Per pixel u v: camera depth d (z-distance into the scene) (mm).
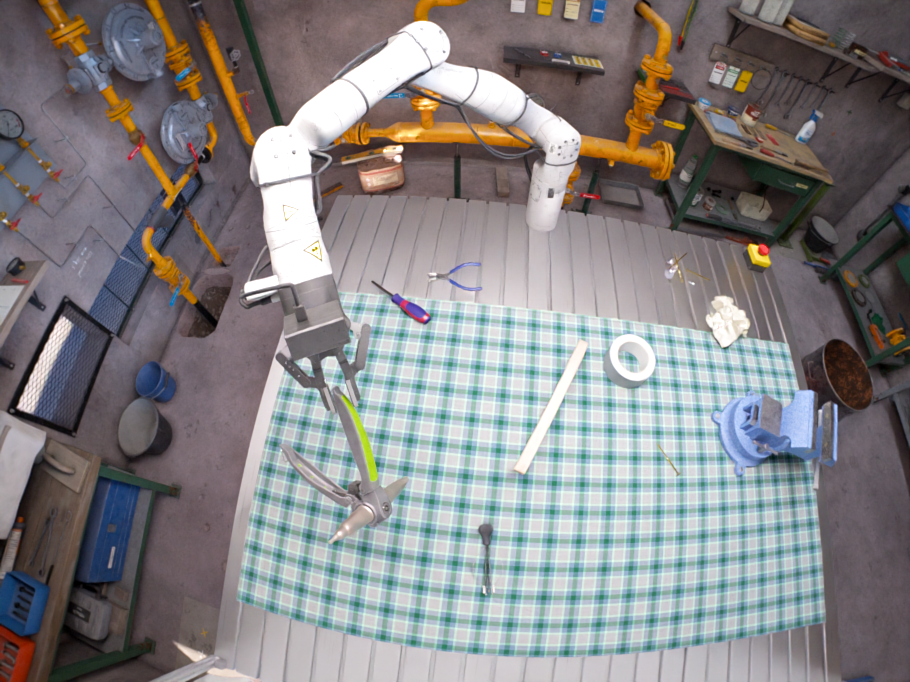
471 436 792
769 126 1724
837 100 1465
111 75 1132
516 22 1594
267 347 1913
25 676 613
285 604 616
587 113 2063
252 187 2540
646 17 1314
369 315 924
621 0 1379
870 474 1498
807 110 1593
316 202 461
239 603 608
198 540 1432
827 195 2081
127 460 1567
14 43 706
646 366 813
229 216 2399
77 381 1318
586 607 622
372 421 805
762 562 628
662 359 870
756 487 711
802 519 662
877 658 1034
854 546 1322
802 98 1541
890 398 1713
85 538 1038
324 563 664
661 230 1071
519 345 887
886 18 1014
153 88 1402
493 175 2513
